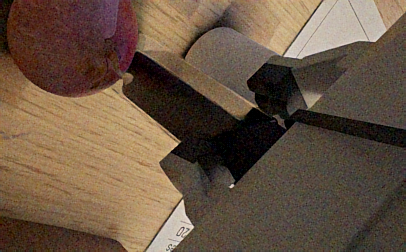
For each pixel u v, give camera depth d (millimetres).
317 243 106
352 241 103
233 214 123
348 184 114
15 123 222
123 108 259
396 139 104
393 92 131
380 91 133
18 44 178
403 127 120
